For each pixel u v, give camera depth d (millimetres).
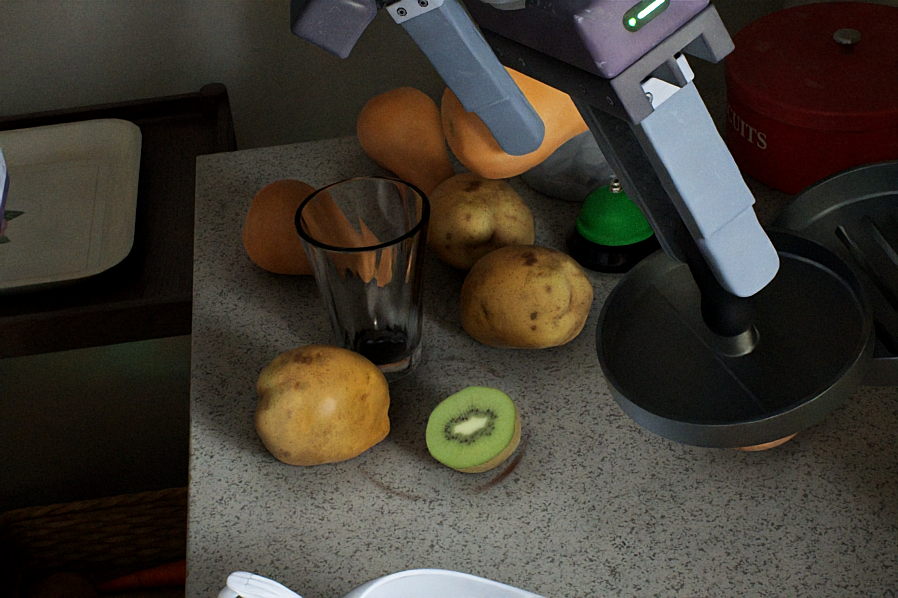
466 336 1144
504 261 1092
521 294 1076
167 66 1899
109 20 1860
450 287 1192
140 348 2121
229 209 1302
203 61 1900
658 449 1034
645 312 741
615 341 733
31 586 2024
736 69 1256
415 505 1011
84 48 1876
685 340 722
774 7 1936
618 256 1184
